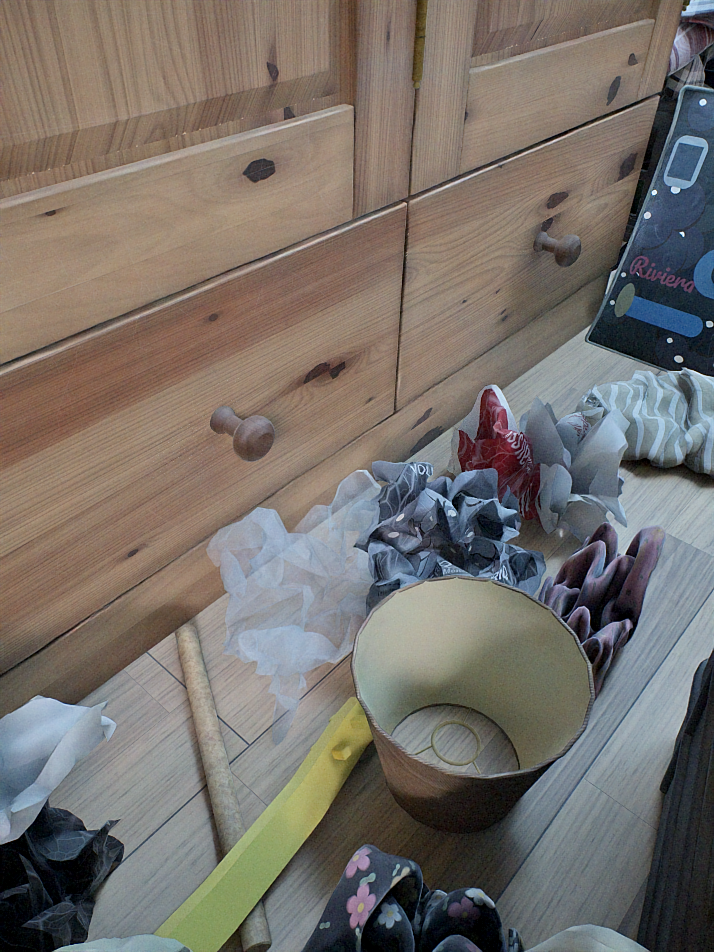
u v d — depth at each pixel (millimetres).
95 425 497
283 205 538
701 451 832
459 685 606
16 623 522
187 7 420
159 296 491
